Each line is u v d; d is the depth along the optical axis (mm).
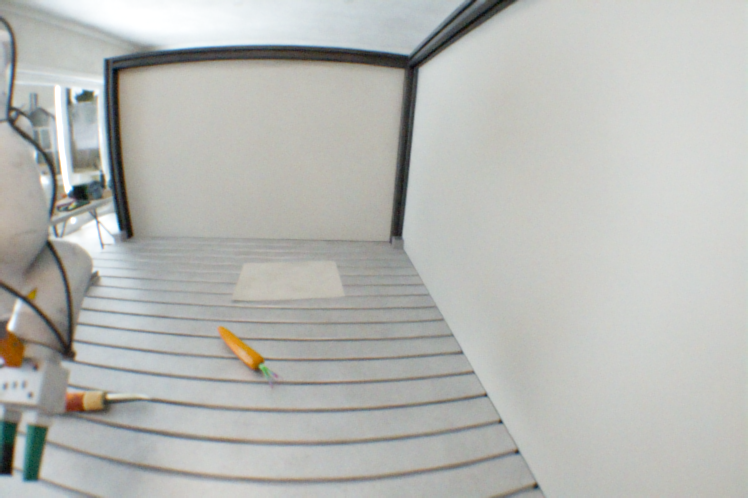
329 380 454
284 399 404
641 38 178
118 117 773
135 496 214
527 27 336
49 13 1689
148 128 819
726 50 110
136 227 926
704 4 115
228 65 804
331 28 3564
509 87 397
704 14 118
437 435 379
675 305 167
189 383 396
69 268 237
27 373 163
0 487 136
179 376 409
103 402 303
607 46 216
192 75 791
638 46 183
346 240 1083
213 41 3810
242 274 762
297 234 1044
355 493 281
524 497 273
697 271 151
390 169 1015
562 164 301
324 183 996
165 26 2934
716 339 131
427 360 519
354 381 461
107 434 272
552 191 320
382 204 1056
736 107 114
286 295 688
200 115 843
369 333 584
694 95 143
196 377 414
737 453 96
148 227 935
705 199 145
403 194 1014
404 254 1001
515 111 387
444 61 654
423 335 591
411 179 959
